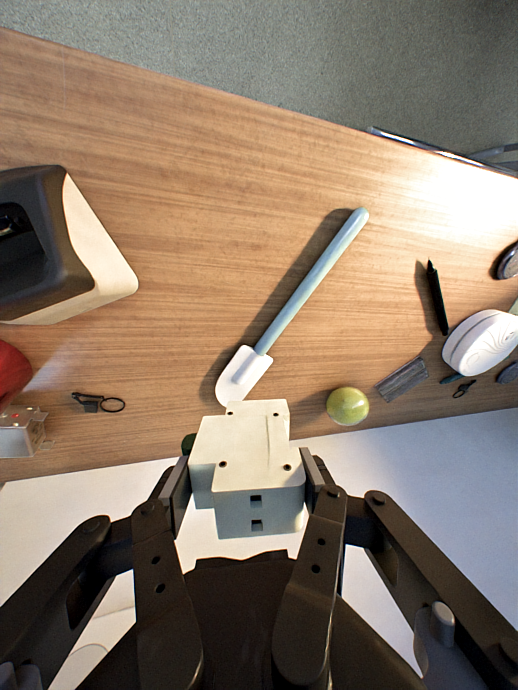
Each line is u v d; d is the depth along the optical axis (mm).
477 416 544
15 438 232
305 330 283
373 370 360
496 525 340
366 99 782
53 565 73
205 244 202
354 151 191
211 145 167
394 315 306
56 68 132
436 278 274
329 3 645
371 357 341
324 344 304
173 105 152
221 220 195
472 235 266
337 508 94
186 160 168
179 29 607
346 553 287
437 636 59
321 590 61
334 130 180
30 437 240
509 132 955
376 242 241
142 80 143
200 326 245
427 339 350
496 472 419
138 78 142
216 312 240
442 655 57
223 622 59
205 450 136
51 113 141
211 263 212
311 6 640
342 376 349
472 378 451
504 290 332
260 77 692
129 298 212
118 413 282
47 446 263
